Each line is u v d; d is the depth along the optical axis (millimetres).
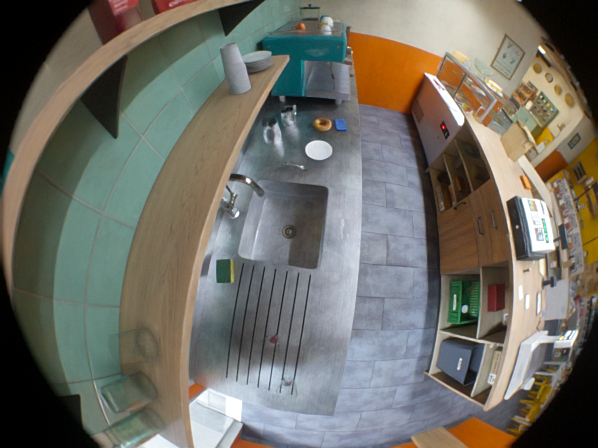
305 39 604
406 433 782
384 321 1335
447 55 1131
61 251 109
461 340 958
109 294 220
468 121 995
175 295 261
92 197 184
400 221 1661
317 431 922
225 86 499
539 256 465
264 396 475
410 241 1583
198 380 485
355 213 738
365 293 1436
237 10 312
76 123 104
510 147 818
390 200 1746
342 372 513
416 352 1191
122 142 233
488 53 774
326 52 663
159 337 228
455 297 1174
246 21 476
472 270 1059
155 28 77
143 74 211
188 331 252
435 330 1242
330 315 598
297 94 946
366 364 1198
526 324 411
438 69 1412
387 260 1530
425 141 1843
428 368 1095
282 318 599
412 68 1567
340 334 570
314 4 1040
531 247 479
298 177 809
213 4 127
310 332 577
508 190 750
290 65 759
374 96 2173
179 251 291
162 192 342
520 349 343
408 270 1485
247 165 846
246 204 768
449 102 1256
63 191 112
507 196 733
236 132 394
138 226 313
